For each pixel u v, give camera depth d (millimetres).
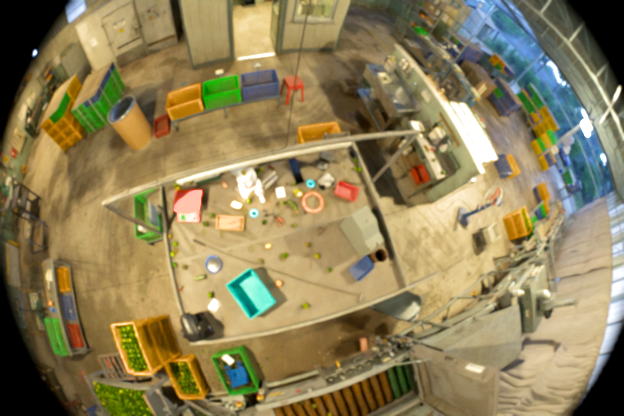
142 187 1095
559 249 3982
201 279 1966
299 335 2638
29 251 1399
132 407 1062
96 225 2373
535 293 1804
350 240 2401
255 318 1994
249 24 4606
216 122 3382
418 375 1923
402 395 2096
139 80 3400
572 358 753
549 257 4276
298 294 2156
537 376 1149
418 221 3512
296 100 3830
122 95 3079
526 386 1164
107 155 2758
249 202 2308
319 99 3940
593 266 1769
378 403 1999
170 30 3429
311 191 2532
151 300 2330
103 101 2354
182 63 3737
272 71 3261
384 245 2497
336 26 3843
